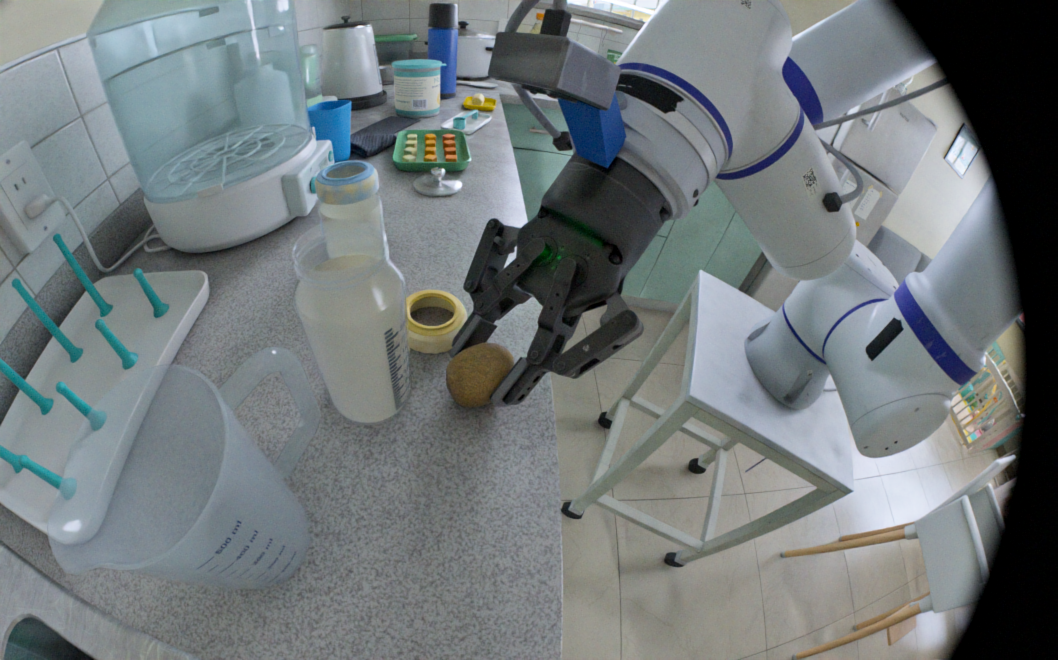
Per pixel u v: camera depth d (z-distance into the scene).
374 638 0.181
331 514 0.226
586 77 0.113
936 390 0.179
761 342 0.515
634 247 0.194
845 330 0.321
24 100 0.182
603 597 0.906
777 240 0.209
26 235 0.235
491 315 0.263
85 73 0.250
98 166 0.336
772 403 0.490
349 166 0.325
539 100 0.895
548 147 1.050
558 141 0.217
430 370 0.295
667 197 0.177
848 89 0.149
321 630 0.181
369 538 0.218
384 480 0.241
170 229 0.353
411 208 0.444
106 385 0.276
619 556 0.978
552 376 1.377
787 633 0.727
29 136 0.210
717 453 0.977
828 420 0.465
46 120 0.225
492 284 0.253
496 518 0.227
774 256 0.229
